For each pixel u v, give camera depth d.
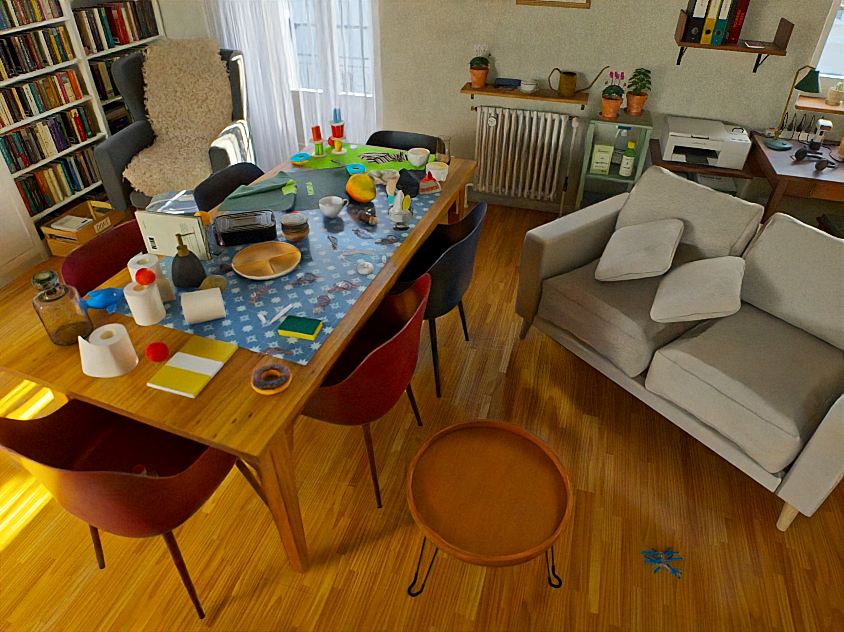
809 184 2.675
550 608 1.689
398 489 2.042
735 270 2.010
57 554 1.807
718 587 1.737
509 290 3.110
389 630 1.634
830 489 1.680
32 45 3.026
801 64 2.951
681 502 1.997
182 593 1.713
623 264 2.224
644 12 3.036
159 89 3.618
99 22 3.423
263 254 1.938
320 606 1.690
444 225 2.456
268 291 1.766
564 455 2.174
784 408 1.766
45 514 1.929
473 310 2.954
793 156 2.872
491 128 3.535
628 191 3.597
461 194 2.670
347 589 1.735
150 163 3.309
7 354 1.509
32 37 3.016
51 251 3.359
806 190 2.696
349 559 1.817
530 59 3.364
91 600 1.686
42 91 3.140
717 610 1.677
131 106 3.553
